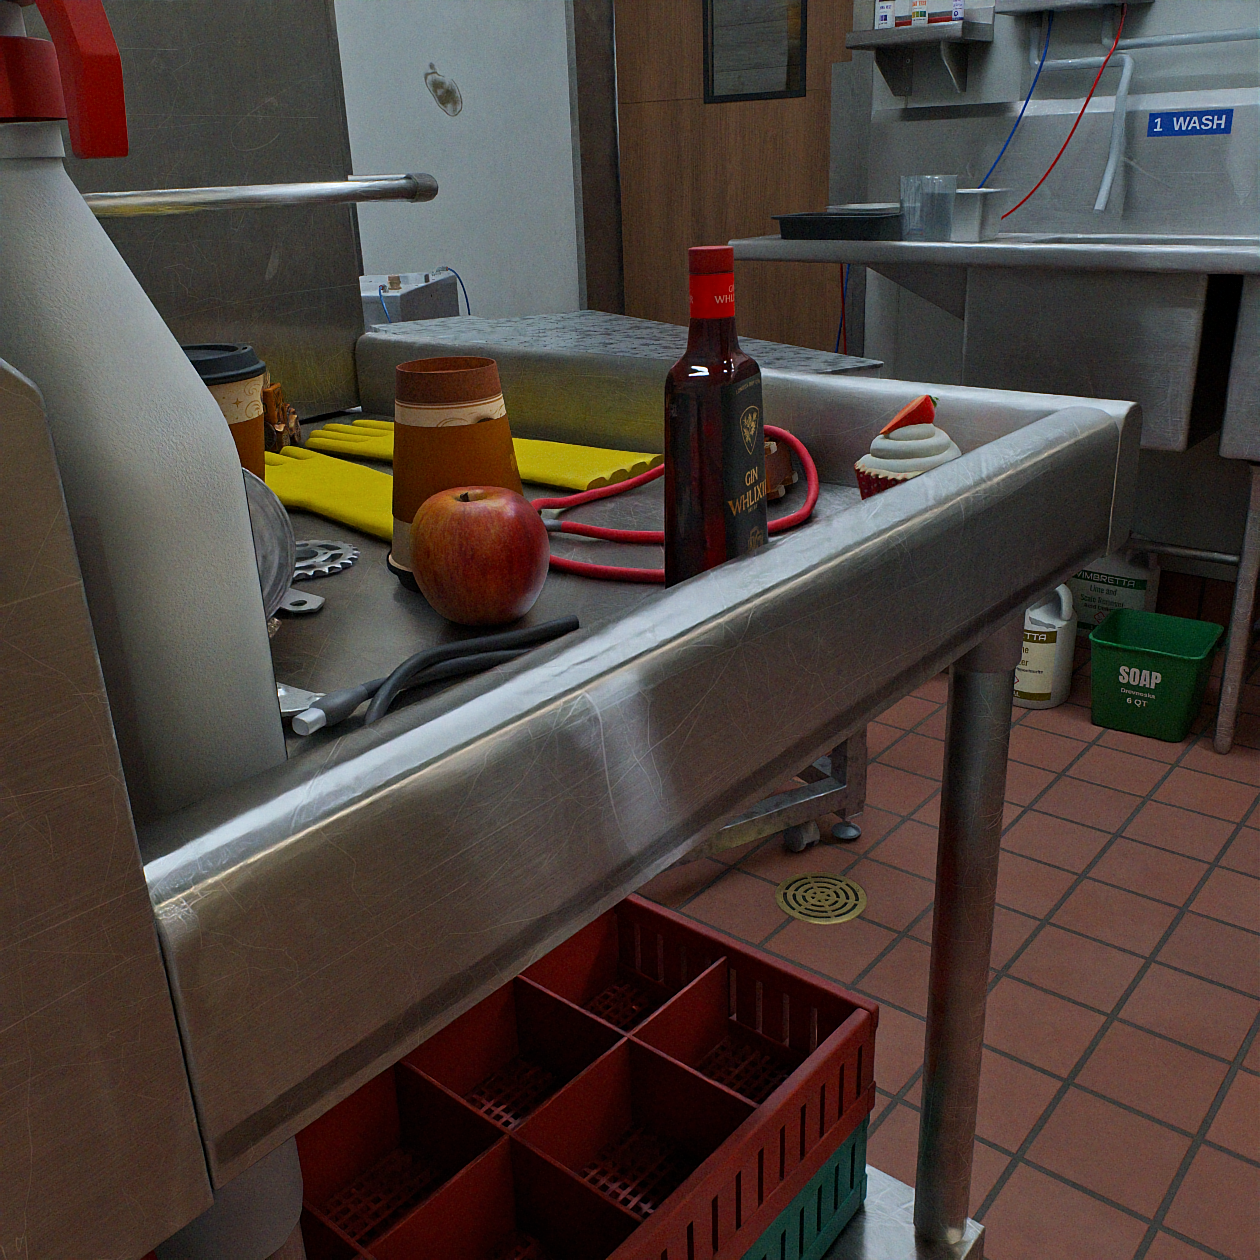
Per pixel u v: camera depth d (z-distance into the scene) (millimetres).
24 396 222
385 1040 331
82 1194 267
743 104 3279
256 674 346
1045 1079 1501
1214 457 2642
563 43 3386
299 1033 307
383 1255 722
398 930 327
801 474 852
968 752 776
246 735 345
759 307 3441
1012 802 2131
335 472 877
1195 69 2442
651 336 2077
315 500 808
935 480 566
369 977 322
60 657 238
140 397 307
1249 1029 1571
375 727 339
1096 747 2312
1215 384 2178
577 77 3410
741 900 1882
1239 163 2394
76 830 248
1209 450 2644
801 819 1945
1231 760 2245
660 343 1997
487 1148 782
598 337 2089
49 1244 263
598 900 396
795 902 1871
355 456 957
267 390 967
